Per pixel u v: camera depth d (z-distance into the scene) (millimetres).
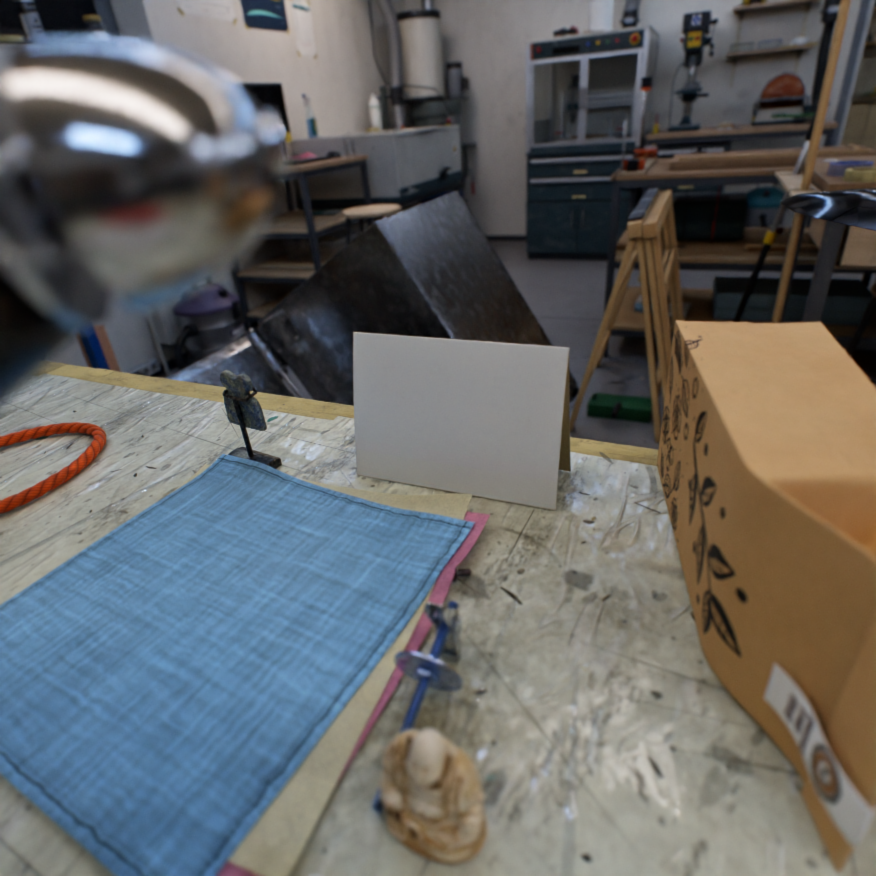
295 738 243
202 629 301
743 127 3848
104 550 365
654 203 2029
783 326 335
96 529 393
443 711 254
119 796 227
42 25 2432
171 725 252
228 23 3111
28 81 78
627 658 271
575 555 335
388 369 391
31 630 309
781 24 3947
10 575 357
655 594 304
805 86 3723
